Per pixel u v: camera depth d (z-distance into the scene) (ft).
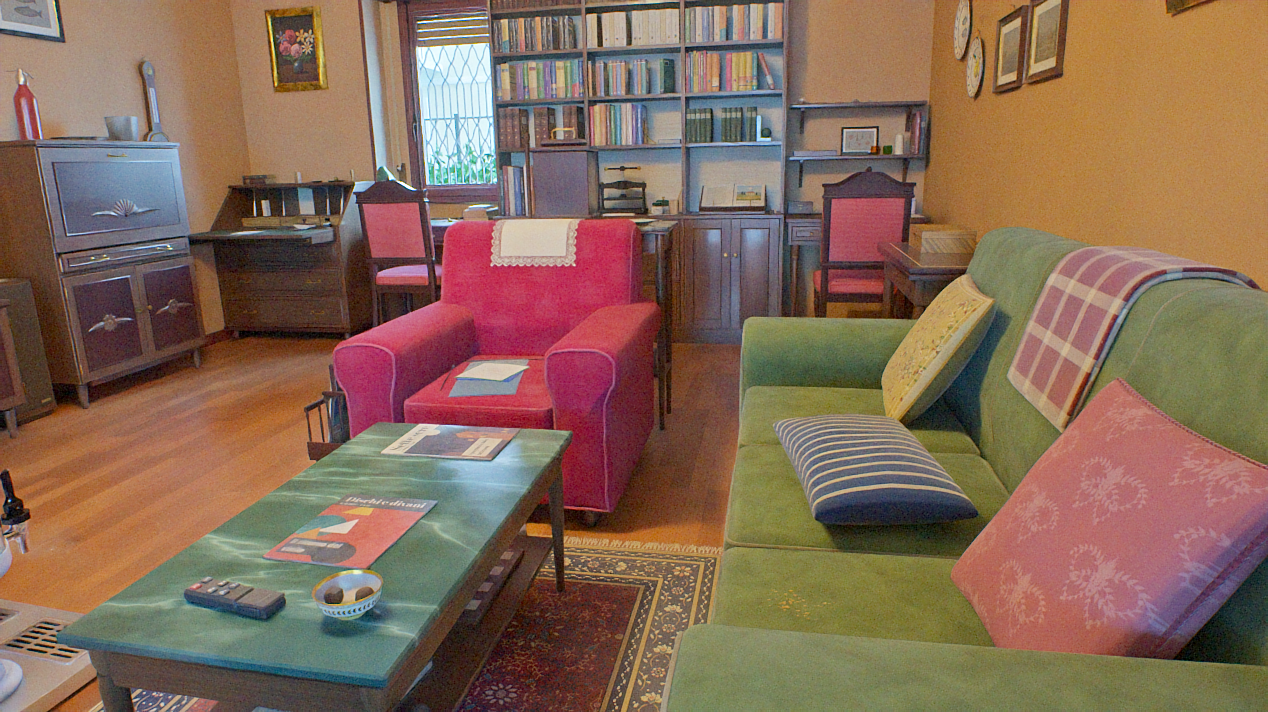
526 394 7.857
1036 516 3.470
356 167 17.419
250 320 17.014
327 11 16.648
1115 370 4.235
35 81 12.483
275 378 13.916
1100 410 3.602
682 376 13.429
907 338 6.972
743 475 5.729
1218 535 2.660
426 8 16.989
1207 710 2.290
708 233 15.164
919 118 14.384
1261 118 4.478
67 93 13.089
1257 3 4.512
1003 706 2.355
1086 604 2.951
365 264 17.137
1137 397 3.598
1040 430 4.964
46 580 7.024
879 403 7.179
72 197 11.764
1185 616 2.713
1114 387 3.717
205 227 16.535
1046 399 4.839
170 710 5.255
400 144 17.938
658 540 7.607
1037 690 2.417
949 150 12.997
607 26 14.877
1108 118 6.662
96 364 12.298
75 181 11.806
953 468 5.690
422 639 3.737
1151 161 5.865
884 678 2.503
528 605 6.495
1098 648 2.852
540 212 10.421
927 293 8.474
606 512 8.249
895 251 9.863
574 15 15.594
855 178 12.548
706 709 2.415
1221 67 4.905
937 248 9.632
